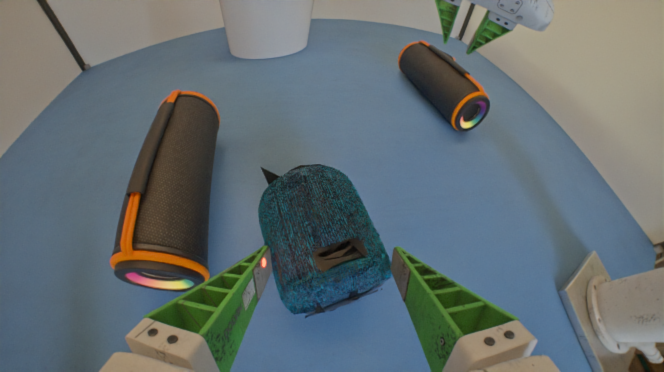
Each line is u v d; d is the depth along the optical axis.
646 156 0.288
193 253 0.152
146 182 0.141
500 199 0.297
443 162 0.324
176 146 0.178
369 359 0.171
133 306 0.162
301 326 0.186
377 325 0.191
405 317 0.197
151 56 0.505
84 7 0.349
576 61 0.419
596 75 0.372
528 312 0.195
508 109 0.498
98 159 0.262
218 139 0.305
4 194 0.185
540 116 0.544
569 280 0.212
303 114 0.350
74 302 0.142
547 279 0.221
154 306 0.169
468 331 0.077
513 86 0.649
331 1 0.678
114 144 0.284
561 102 0.521
